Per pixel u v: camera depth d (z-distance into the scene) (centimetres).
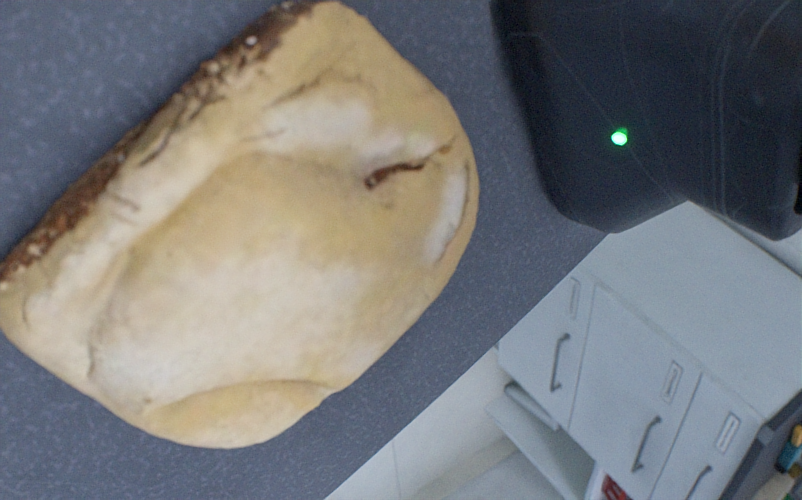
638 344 134.1
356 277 12.7
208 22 10.4
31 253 10.6
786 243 129.3
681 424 132.0
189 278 11.0
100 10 9.4
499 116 14.6
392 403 19.6
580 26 11.4
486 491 240.4
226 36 10.7
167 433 13.5
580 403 167.1
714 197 13.3
